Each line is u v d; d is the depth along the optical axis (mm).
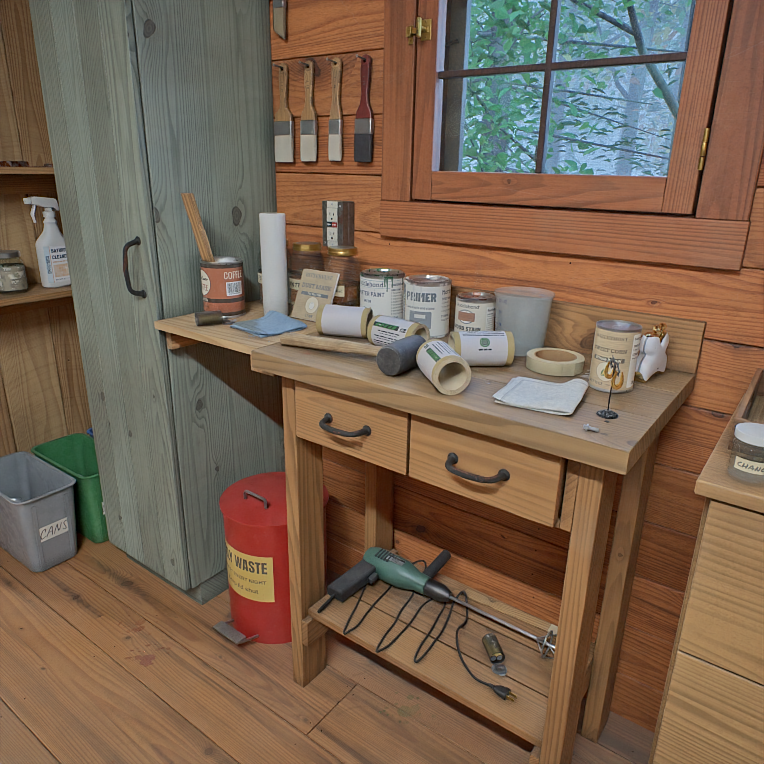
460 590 1563
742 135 1033
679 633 912
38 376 2190
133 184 1417
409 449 1122
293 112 1612
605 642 1327
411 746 1397
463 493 1061
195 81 1444
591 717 1399
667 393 1067
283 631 1677
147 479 1728
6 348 2084
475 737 1422
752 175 1039
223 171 1560
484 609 1497
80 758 1353
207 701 1503
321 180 1614
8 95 1932
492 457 1007
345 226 1558
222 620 1770
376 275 1428
